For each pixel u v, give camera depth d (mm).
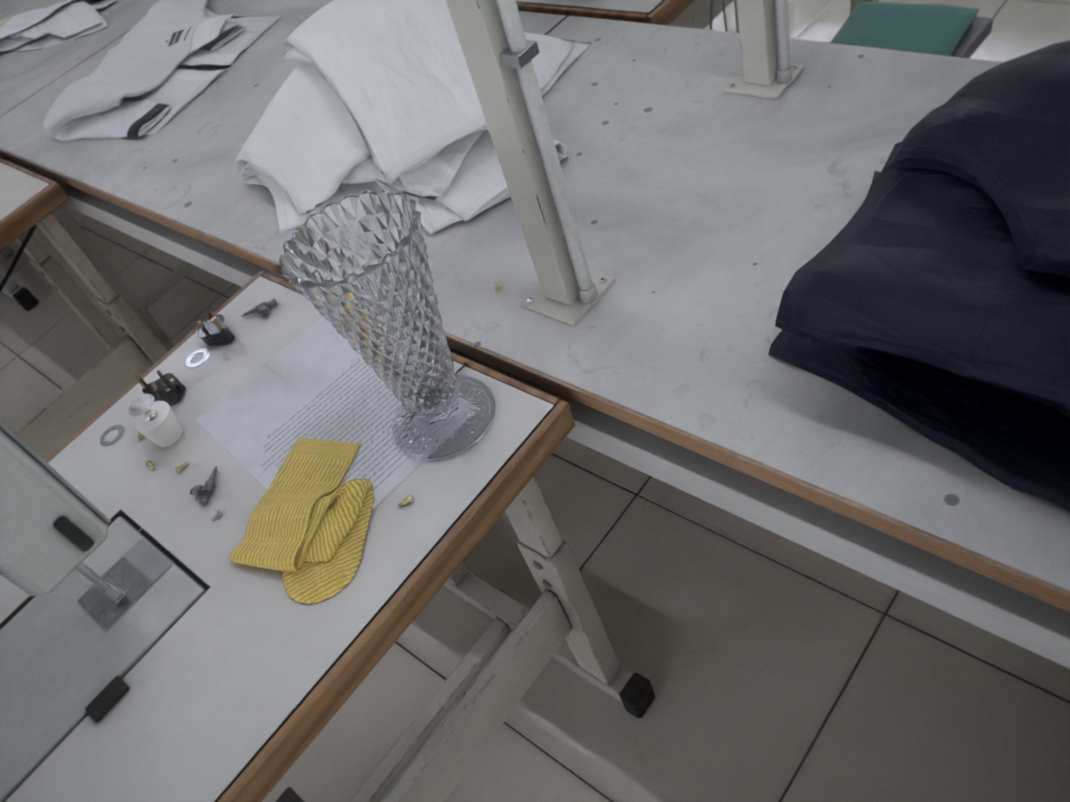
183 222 1327
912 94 1050
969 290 681
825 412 776
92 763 738
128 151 1562
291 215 1238
